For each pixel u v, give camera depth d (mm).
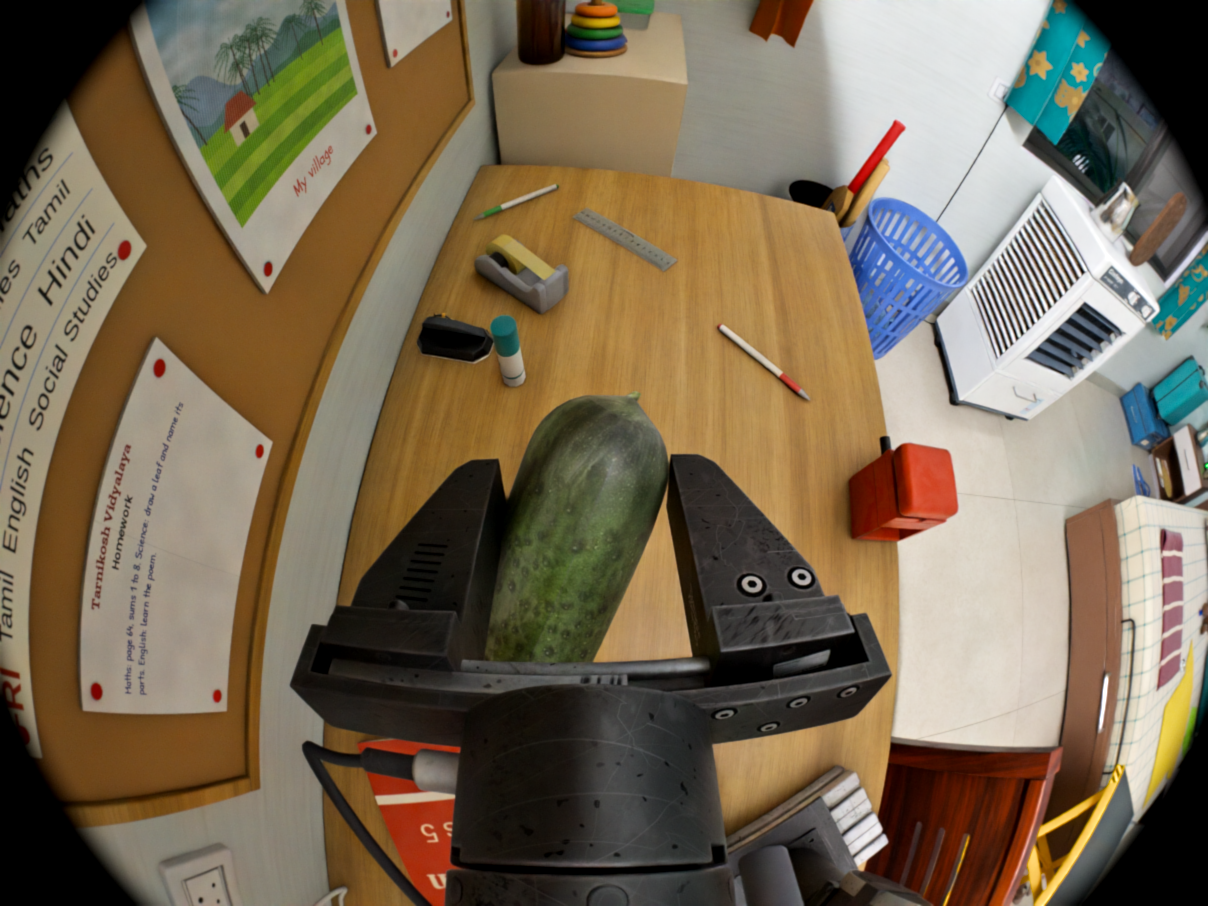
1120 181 469
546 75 564
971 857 262
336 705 95
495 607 162
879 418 528
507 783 68
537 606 154
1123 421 1574
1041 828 526
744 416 516
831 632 99
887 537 464
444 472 474
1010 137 769
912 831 381
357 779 348
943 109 806
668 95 586
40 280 62
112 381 131
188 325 184
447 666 99
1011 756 288
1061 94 477
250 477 262
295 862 248
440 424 493
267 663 291
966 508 1300
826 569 457
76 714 77
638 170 739
